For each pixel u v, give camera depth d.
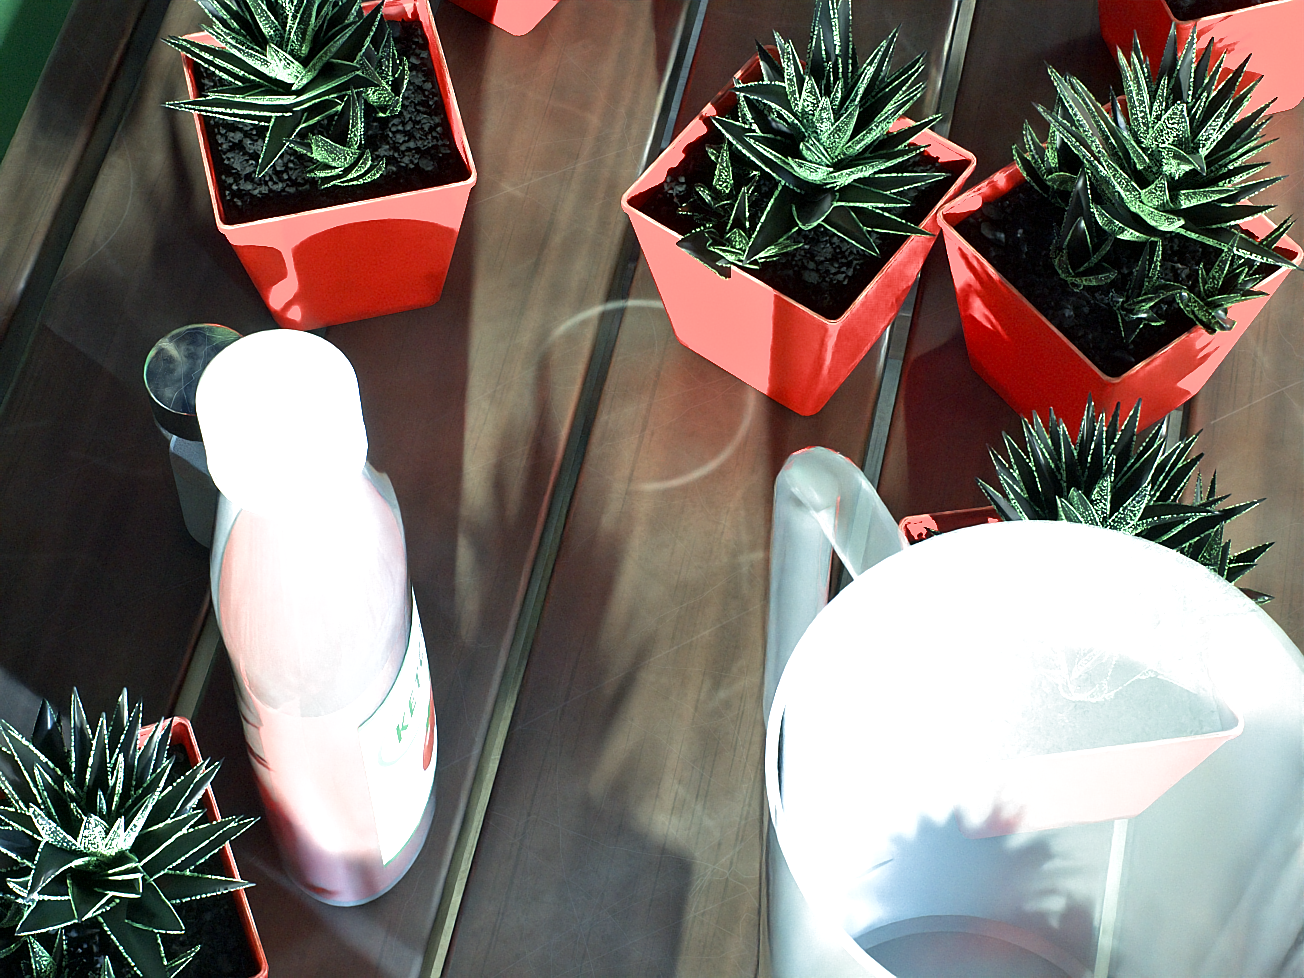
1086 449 0.712
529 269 0.895
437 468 0.852
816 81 0.778
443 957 1.553
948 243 0.820
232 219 0.817
